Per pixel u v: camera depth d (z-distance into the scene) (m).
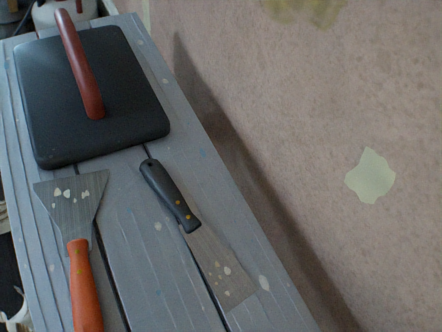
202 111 0.789
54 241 0.435
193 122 0.574
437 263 0.324
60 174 0.492
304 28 0.396
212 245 0.449
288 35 0.425
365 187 0.385
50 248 0.431
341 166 0.411
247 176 0.670
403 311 0.387
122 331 0.387
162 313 0.403
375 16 0.306
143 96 0.566
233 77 0.594
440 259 0.319
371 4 0.305
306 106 0.436
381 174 0.358
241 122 0.620
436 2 0.249
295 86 0.444
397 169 0.337
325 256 0.505
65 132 0.507
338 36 0.353
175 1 0.730
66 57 0.598
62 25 0.557
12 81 0.582
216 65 0.642
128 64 0.605
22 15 1.477
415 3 0.266
